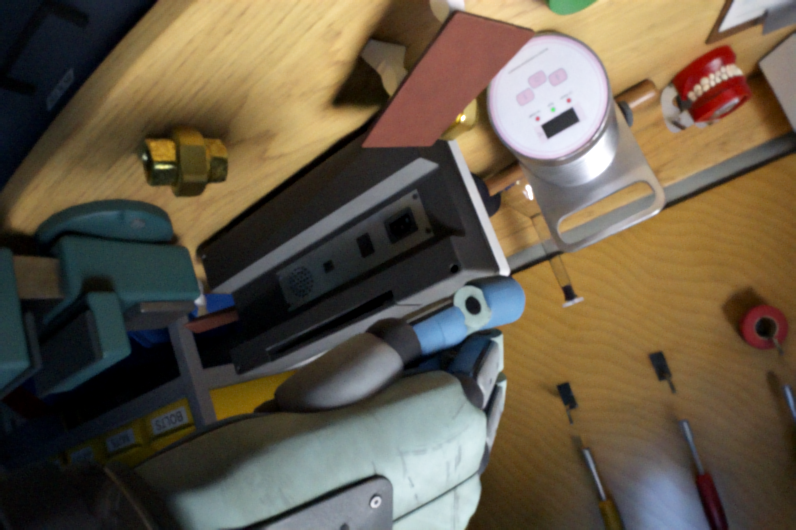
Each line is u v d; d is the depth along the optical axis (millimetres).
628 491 703
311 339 419
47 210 324
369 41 289
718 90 473
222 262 471
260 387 825
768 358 618
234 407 753
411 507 102
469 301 135
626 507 704
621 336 710
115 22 292
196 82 267
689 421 666
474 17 209
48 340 322
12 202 305
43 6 275
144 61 236
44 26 348
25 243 352
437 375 116
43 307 318
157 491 78
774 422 612
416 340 122
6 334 243
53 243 343
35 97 346
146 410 699
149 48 231
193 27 226
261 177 412
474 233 382
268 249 437
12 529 53
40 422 1335
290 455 87
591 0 288
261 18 239
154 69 243
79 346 300
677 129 536
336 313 401
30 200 303
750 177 627
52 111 329
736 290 638
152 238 399
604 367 721
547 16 326
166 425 711
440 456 104
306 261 455
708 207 654
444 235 378
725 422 643
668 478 677
